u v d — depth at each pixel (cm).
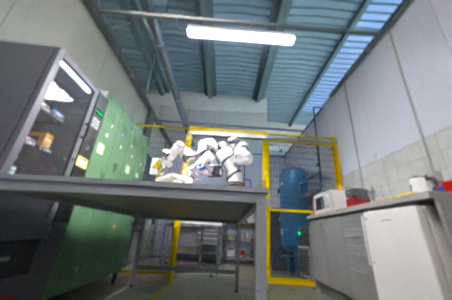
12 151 112.3
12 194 104.9
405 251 127.9
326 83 938.6
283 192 417.4
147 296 205.4
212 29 241.8
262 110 1024.9
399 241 132.3
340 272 204.7
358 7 631.3
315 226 265.6
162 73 929.1
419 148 192.0
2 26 156.1
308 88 978.0
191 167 151.3
